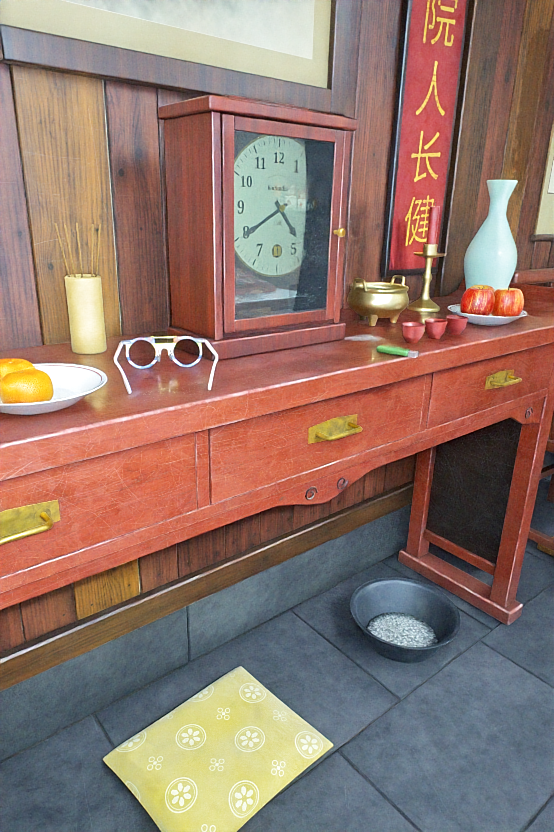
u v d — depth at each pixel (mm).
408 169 1570
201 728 1329
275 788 1225
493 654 1661
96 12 984
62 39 948
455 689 1536
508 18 1684
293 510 1702
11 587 717
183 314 1046
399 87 1472
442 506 1914
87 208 1080
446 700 1500
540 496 2595
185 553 1479
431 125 1578
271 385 862
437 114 1581
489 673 1592
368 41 1385
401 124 1506
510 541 1714
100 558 795
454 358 1148
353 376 969
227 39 1146
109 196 1100
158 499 819
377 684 1545
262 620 1754
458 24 1533
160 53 1071
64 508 730
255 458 917
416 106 1521
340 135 1024
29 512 701
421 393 1159
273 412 914
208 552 1529
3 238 1005
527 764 1332
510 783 1286
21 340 1073
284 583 1770
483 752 1358
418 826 1191
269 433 921
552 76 1904
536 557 2134
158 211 1170
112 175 1093
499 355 1259
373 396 1063
